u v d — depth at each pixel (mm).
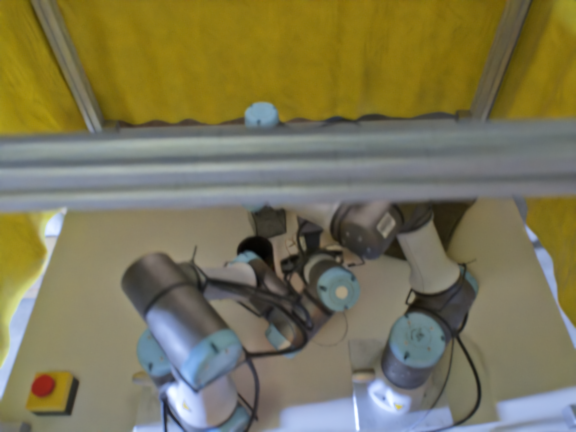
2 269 994
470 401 906
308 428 880
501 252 1123
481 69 1317
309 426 882
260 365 958
